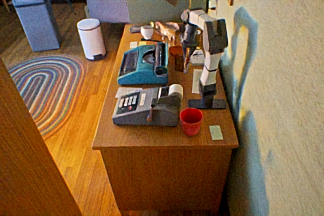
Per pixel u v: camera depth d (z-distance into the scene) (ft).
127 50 6.038
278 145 2.622
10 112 0.929
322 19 1.828
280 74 2.540
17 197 0.961
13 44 11.819
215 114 4.316
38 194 1.112
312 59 1.965
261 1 3.023
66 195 1.405
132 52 5.603
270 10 2.760
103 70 9.938
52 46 11.184
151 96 4.016
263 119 3.033
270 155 2.840
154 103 3.547
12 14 14.579
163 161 4.216
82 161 6.730
